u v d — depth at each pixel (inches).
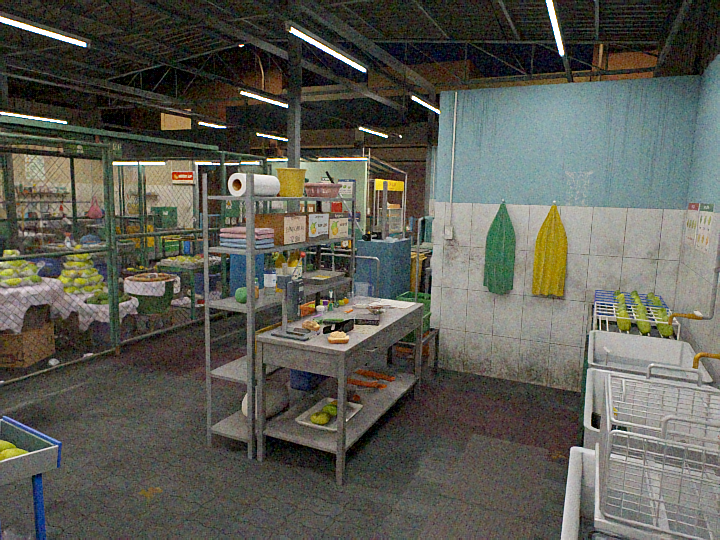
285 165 425.92
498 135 172.26
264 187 125.19
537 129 166.77
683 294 142.98
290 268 141.16
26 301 175.54
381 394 144.51
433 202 376.85
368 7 324.49
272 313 270.49
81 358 181.43
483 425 143.96
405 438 135.06
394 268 227.77
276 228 130.73
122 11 367.97
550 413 153.19
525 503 107.32
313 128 422.19
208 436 127.78
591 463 61.91
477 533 97.34
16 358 180.01
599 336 121.24
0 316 172.14
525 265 173.39
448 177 181.29
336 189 154.10
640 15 281.97
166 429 136.65
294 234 135.07
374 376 157.36
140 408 149.30
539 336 174.15
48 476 113.07
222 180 245.82
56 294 187.82
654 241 156.13
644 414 91.18
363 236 224.76
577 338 168.97
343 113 408.92
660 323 121.76
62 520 98.28
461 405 157.38
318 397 141.23
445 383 175.57
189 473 115.72
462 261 182.61
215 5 349.95
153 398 156.67
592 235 163.37
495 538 96.05
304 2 205.03
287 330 120.28
